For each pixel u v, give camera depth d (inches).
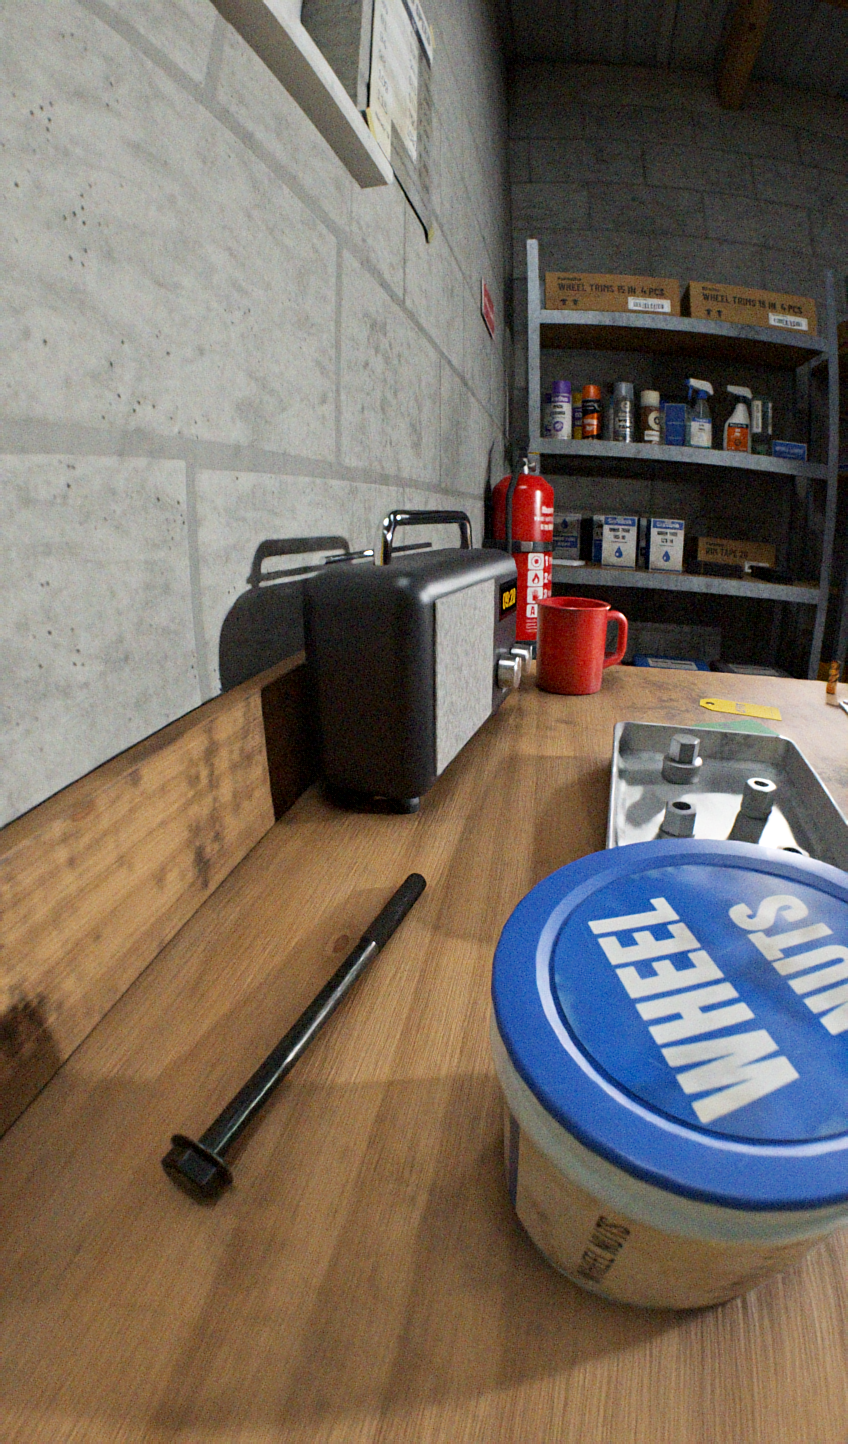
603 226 68.43
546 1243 4.72
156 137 7.28
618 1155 3.24
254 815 13.54
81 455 8.16
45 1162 5.45
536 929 5.64
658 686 26.54
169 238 8.74
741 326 56.96
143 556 10.11
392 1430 3.02
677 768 16.42
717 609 84.40
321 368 16.85
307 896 11.87
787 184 58.82
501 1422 3.10
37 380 6.82
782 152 56.66
